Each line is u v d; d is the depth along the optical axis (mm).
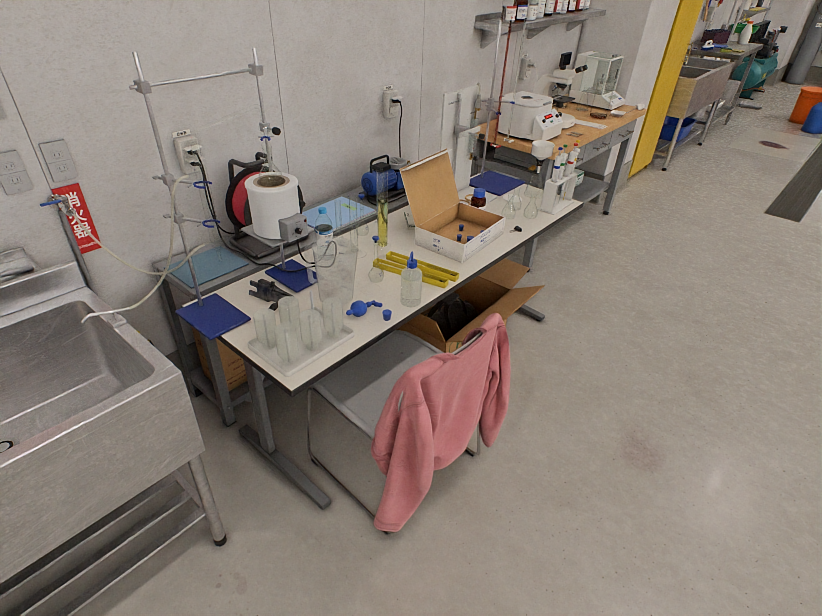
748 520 2000
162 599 1702
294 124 2317
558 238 3843
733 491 2102
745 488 2116
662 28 3874
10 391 1603
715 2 5938
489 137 3151
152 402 1363
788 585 1807
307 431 2068
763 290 3335
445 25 2788
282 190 1610
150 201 1973
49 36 1555
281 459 2096
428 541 1883
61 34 1573
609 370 2667
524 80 3602
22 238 1711
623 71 3831
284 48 2132
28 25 1511
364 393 1859
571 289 3281
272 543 1861
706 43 5431
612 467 2175
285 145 2329
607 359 2738
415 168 2143
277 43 2100
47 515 1272
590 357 2746
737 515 2015
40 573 1763
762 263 3619
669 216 4206
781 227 4089
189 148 1930
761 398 2538
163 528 1899
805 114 6382
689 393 2549
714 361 2752
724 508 2038
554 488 2082
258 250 2150
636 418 2403
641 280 3393
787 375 2681
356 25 2354
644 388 2568
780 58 7937
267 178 1697
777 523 1995
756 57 7225
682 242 3844
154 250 2065
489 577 1786
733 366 2724
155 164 1931
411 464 1636
